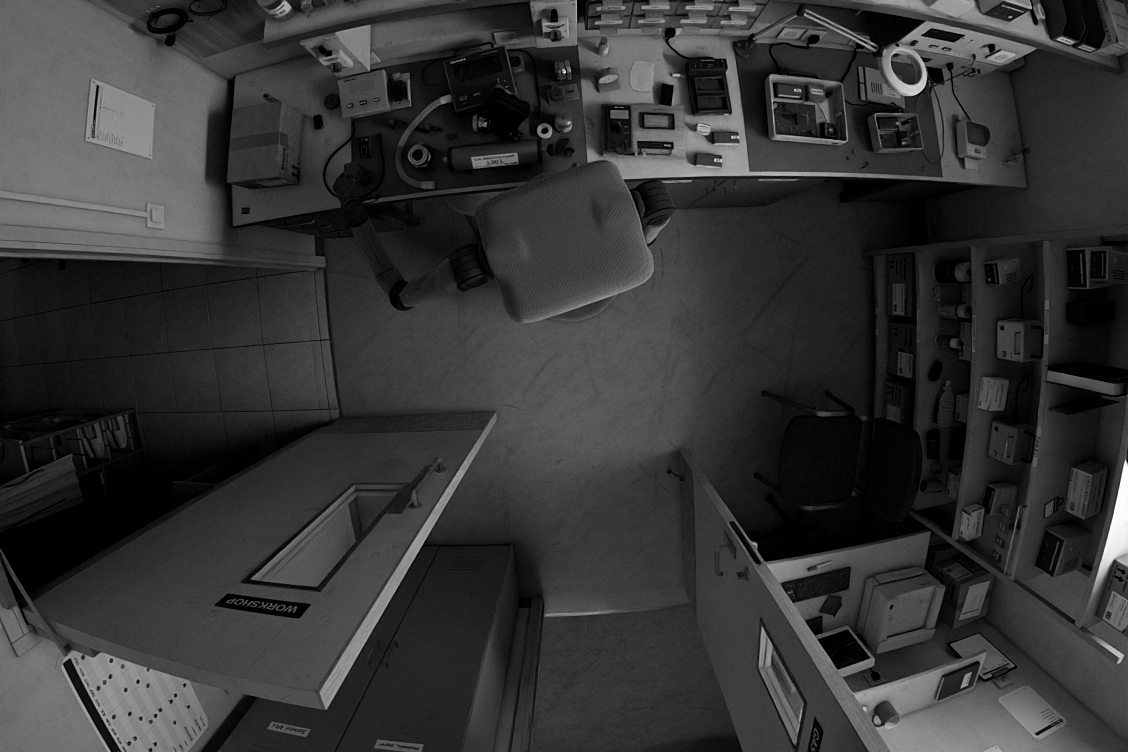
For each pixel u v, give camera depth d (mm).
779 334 2624
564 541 2766
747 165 1664
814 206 2547
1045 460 1340
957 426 2141
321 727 1304
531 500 2741
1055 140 1426
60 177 924
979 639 1728
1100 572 991
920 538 1978
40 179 855
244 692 660
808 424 2186
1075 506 1305
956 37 1123
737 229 2569
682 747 2950
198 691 1208
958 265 1891
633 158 1669
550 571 2789
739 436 2687
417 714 1416
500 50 1536
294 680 673
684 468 2553
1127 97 1017
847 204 2541
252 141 1517
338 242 2603
